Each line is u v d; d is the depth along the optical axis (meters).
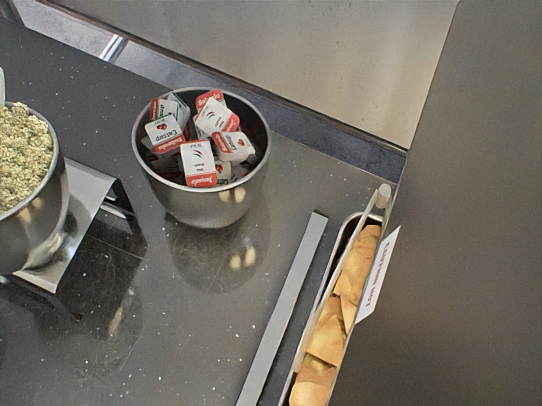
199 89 0.704
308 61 0.927
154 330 0.665
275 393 0.632
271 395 0.631
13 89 0.830
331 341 0.593
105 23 1.169
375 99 0.916
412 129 0.935
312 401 0.567
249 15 0.899
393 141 0.999
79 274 0.698
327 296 0.589
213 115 0.652
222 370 0.644
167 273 0.698
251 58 0.979
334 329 0.599
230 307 0.678
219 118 0.651
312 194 0.748
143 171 0.612
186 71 2.070
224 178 0.634
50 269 0.596
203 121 0.652
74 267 0.702
